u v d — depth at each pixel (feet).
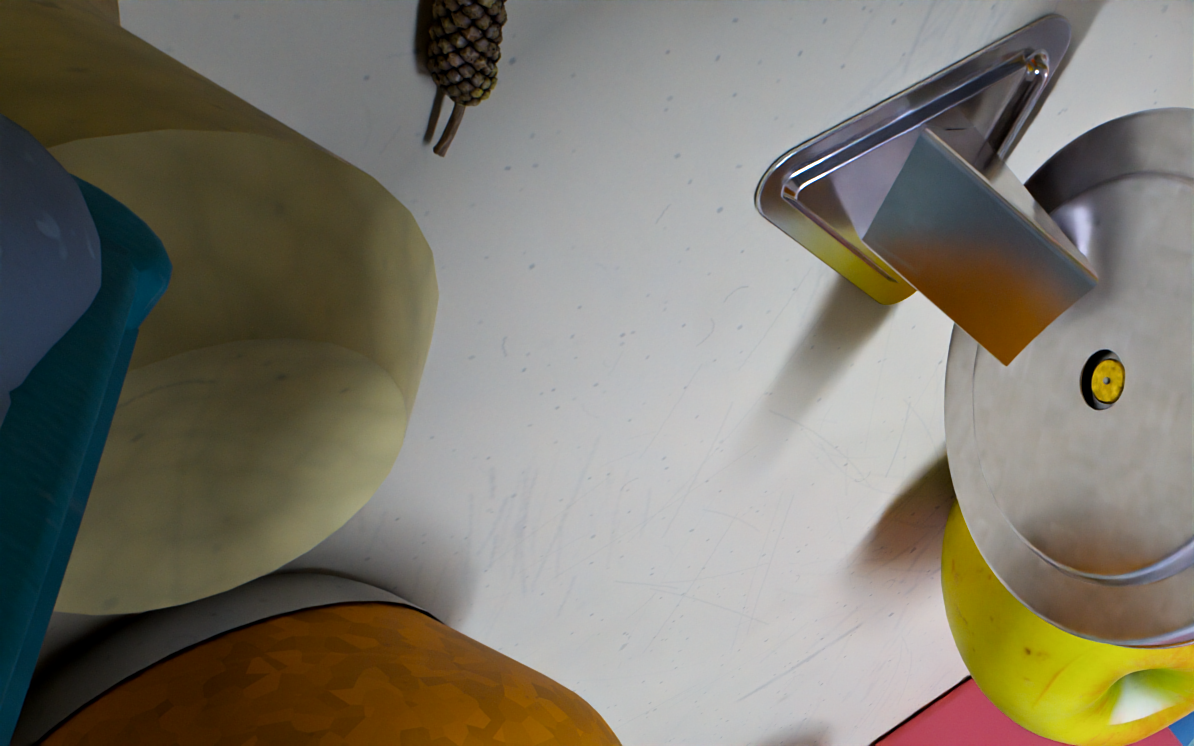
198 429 0.319
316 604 0.690
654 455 0.833
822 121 0.696
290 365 0.314
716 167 0.675
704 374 0.799
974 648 1.070
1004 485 0.785
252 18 0.487
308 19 0.498
